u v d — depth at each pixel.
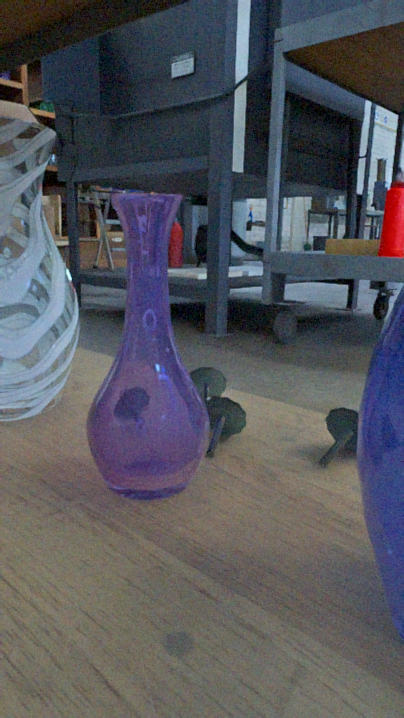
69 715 0.157
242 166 1.544
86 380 0.518
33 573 0.223
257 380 1.121
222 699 0.164
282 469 0.329
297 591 0.215
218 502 0.286
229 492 0.298
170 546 0.244
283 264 1.403
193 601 0.208
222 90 1.426
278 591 0.215
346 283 2.285
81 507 0.277
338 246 1.477
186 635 0.190
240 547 0.245
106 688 0.167
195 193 2.335
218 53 1.414
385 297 2.001
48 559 0.232
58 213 4.123
